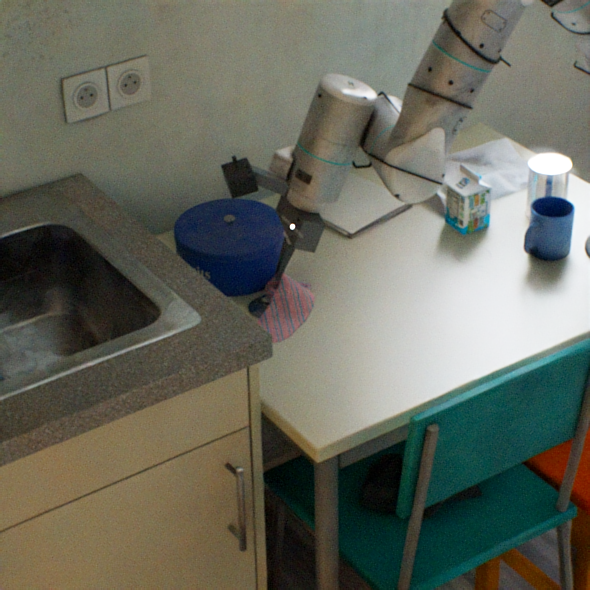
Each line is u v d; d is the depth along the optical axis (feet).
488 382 7.818
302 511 8.936
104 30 8.853
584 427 8.437
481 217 9.557
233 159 8.414
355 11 9.820
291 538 10.921
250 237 9.028
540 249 9.253
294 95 9.847
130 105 9.181
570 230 9.214
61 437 7.252
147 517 8.000
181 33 9.155
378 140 8.232
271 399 8.218
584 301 8.930
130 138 9.287
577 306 8.889
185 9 9.096
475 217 9.530
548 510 8.890
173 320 7.840
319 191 8.432
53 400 7.320
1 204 8.834
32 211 8.773
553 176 9.446
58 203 8.843
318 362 8.487
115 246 8.435
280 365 8.471
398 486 8.915
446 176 10.131
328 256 9.391
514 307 8.894
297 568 10.670
